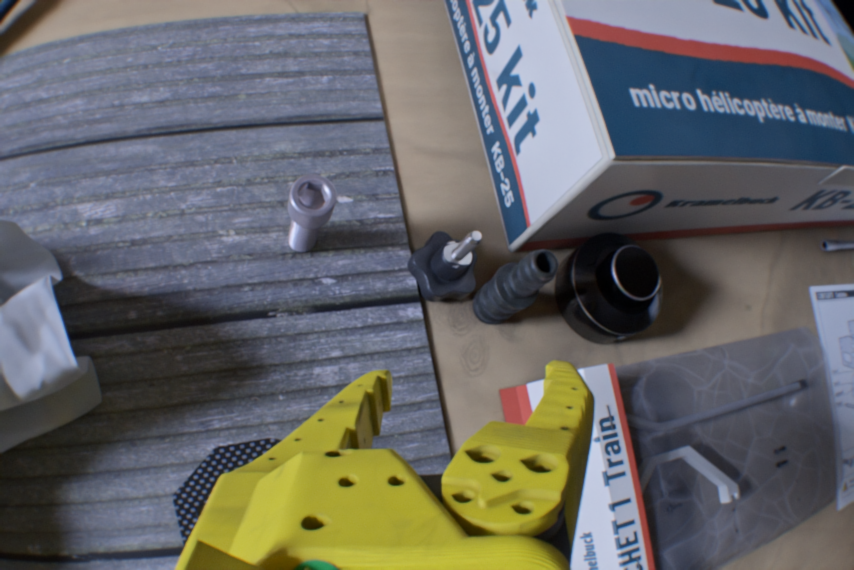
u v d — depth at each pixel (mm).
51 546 223
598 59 235
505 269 272
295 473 111
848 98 293
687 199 283
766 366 341
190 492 245
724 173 257
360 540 92
